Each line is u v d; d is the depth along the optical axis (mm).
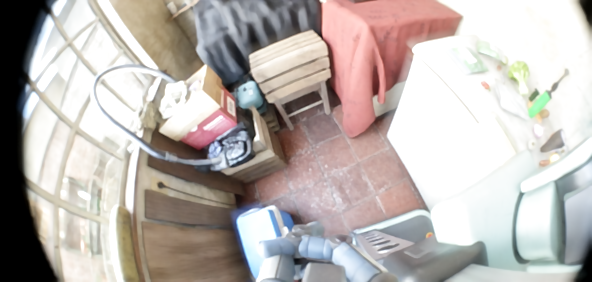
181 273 446
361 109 1036
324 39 1076
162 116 722
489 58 519
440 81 565
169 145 770
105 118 342
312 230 150
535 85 367
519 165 149
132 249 281
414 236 789
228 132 943
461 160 592
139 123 559
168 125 689
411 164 1103
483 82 448
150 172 580
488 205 146
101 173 1171
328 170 1349
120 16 355
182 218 647
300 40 1010
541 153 257
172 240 517
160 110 732
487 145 418
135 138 485
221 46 960
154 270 326
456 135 586
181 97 714
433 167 842
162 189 619
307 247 104
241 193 1315
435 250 170
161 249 428
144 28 628
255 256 747
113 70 406
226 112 866
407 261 179
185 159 743
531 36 262
